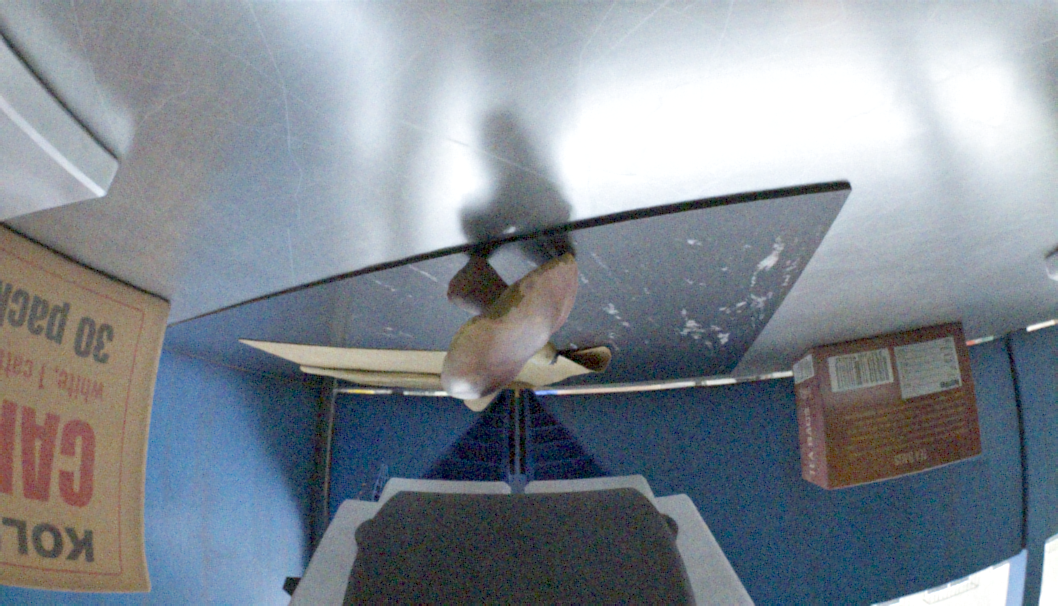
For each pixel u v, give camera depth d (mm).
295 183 84
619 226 105
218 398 483
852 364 260
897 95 53
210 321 213
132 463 129
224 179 77
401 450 598
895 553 296
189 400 429
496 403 123
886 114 58
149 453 340
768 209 93
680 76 59
